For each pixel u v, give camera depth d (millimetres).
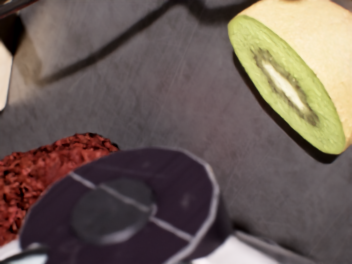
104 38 360
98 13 356
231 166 337
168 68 339
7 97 442
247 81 310
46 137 430
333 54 231
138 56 349
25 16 397
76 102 397
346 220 304
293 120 269
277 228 333
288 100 260
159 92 349
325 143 257
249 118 318
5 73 425
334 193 302
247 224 345
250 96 312
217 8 305
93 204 50
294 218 323
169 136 357
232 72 314
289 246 332
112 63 364
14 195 332
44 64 403
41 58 402
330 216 309
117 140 386
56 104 410
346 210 301
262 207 334
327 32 234
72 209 51
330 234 313
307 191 312
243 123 321
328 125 244
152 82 350
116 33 353
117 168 53
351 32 238
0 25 394
